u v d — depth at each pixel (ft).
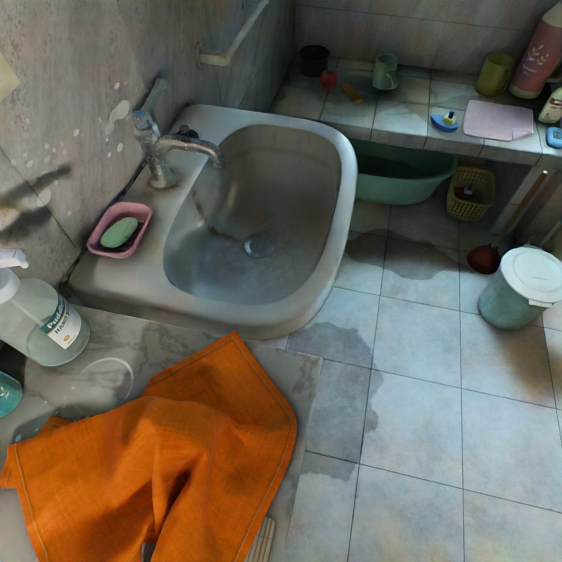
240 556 1.182
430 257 5.341
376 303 4.905
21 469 1.283
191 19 2.562
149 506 1.231
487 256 5.075
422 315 4.817
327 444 3.939
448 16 4.865
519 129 4.537
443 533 3.527
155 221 2.061
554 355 4.545
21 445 1.324
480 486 3.751
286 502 1.278
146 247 1.960
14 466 1.287
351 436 3.988
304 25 5.317
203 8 2.694
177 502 1.160
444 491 3.719
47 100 1.566
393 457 3.882
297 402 1.466
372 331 4.678
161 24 2.239
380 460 3.864
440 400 4.217
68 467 1.284
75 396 1.463
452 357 4.506
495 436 4.016
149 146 1.982
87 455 1.327
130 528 1.181
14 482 1.270
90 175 1.898
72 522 1.224
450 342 4.615
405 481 3.762
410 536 3.509
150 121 1.902
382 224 5.674
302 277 2.394
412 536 3.510
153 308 1.769
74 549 1.168
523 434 4.032
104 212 2.060
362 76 5.239
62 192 1.741
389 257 5.328
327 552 3.431
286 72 5.269
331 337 4.622
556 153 4.371
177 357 1.559
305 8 5.142
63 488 1.245
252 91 4.083
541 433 4.041
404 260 5.303
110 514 1.237
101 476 1.275
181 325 1.848
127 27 1.955
